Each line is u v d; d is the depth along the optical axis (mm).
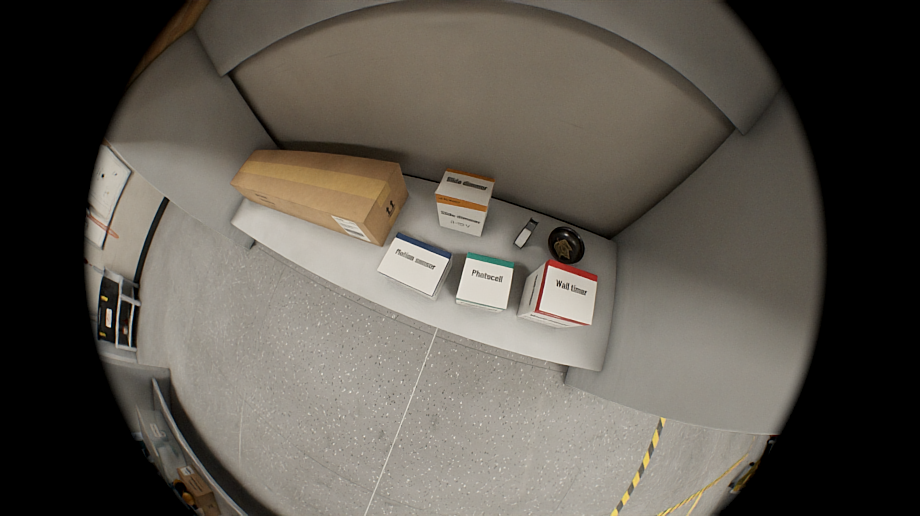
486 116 369
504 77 279
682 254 245
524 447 434
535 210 593
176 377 360
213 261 639
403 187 490
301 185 413
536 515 311
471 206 386
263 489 256
